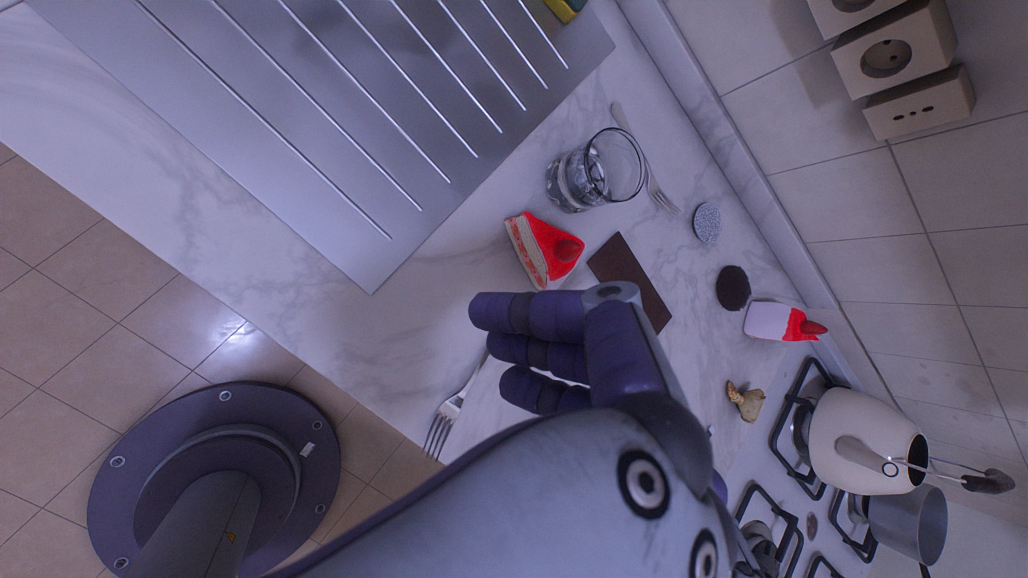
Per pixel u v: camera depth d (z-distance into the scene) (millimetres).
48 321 895
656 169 562
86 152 290
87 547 919
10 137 273
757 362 666
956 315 575
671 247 574
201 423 984
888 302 631
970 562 873
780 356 698
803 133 517
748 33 470
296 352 351
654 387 67
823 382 786
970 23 354
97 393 931
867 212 543
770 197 609
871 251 583
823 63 445
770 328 620
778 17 439
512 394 145
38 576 882
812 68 456
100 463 931
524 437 52
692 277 594
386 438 1233
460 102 424
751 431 675
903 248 549
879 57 391
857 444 606
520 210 458
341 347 368
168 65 311
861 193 528
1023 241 454
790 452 729
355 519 1188
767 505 693
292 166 350
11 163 872
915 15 341
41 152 279
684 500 51
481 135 435
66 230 911
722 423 621
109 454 905
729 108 554
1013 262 477
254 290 337
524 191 461
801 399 696
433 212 408
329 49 364
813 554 760
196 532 700
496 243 443
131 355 960
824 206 576
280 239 346
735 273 621
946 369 659
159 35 309
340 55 369
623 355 76
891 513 745
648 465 50
